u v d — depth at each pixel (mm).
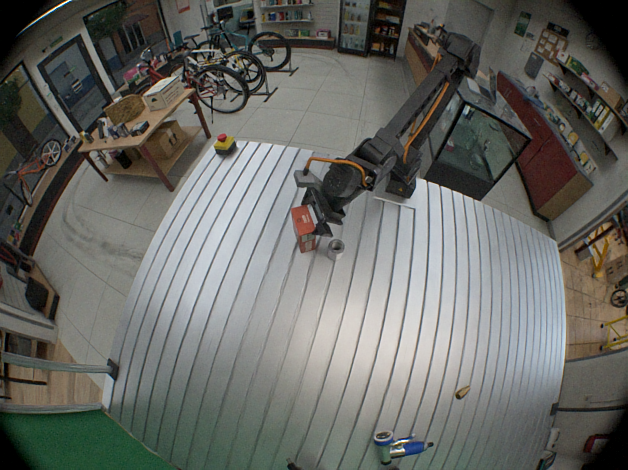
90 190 1851
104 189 1826
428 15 2137
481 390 448
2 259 733
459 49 275
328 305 589
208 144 1983
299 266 637
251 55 1869
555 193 1224
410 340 540
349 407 469
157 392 460
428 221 714
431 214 713
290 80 2590
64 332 1104
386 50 3053
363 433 432
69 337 1094
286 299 597
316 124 2068
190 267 635
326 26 3041
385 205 725
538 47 945
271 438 428
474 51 256
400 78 2781
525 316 532
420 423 430
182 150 1712
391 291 602
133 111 1282
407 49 2438
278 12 2786
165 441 387
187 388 487
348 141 1949
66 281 1331
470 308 567
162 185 1770
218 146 797
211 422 439
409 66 2325
